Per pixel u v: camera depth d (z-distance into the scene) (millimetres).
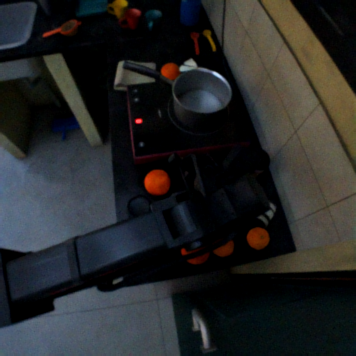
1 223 1448
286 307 476
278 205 685
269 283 952
